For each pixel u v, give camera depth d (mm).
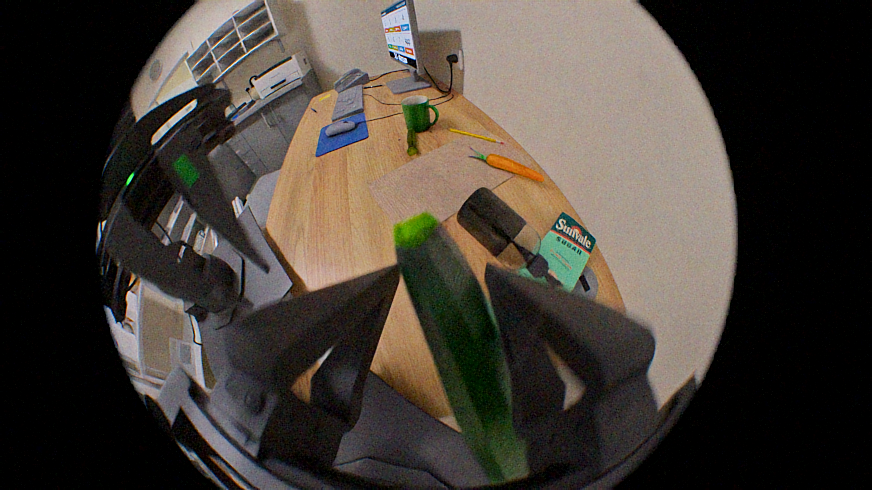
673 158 81
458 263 81
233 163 876
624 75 101
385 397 207
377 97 765
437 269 78
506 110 467
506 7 210
